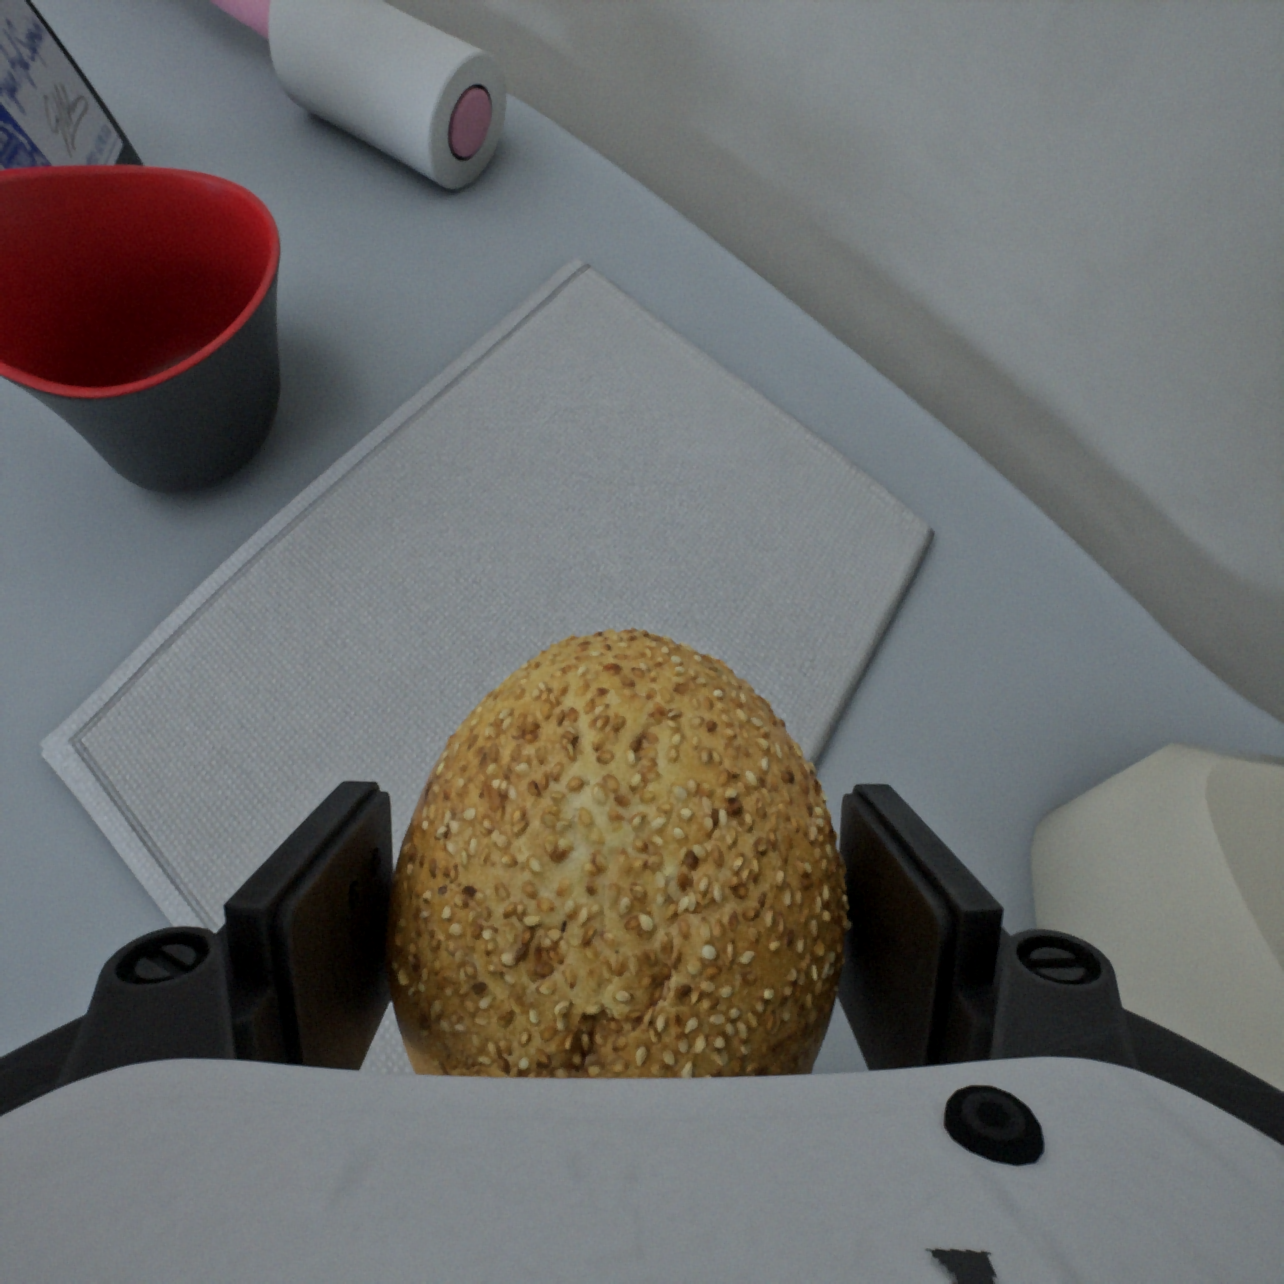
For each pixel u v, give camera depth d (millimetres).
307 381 257
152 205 214
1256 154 235
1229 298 252
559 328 279
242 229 217
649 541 243
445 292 286
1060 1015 63
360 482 236
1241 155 236
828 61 304
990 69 262
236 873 180
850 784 220
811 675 231
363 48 279
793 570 247
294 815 189
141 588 214
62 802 183
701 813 93
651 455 259
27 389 171
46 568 211
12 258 198
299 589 217
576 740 96
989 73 263
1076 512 340
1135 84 240
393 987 103
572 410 263
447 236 300
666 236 321
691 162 387
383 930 110
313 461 242
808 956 96
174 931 74
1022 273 298
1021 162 272
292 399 252
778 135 343
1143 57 237
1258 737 252
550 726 98
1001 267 303
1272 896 155
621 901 89
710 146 373
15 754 187
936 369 355
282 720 199
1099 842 188
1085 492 331
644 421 266
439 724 205
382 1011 109
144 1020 60
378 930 108
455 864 95
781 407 285
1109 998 65
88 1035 59
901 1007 89
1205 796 164
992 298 314
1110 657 257
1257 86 230
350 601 218
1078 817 201
